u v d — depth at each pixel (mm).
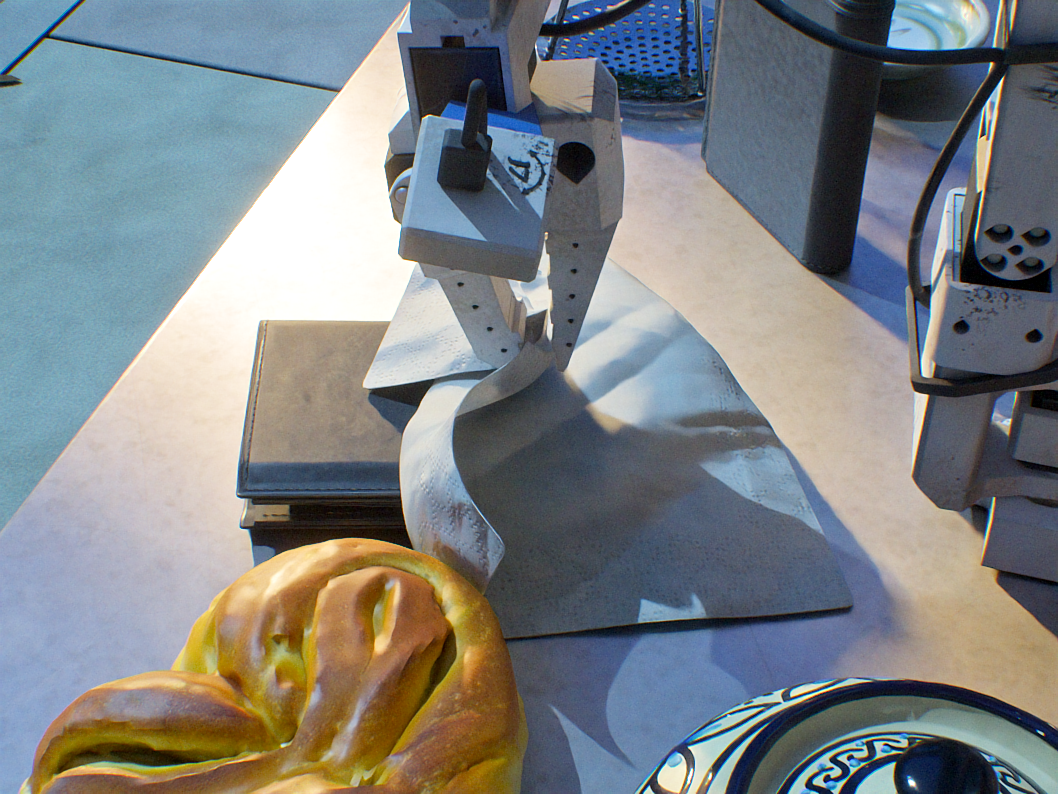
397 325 638
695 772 440
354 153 774
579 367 627
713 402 625
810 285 709
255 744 479
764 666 558
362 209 742
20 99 2527
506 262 463
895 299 703
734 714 460
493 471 588
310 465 589
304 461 590
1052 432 558
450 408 584
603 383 621
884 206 752
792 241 720
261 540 595
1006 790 413
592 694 548
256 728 479
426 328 628
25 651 556
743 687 551
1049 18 464
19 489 1927
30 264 2233
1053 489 578
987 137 512
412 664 491
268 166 2413
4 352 2101
